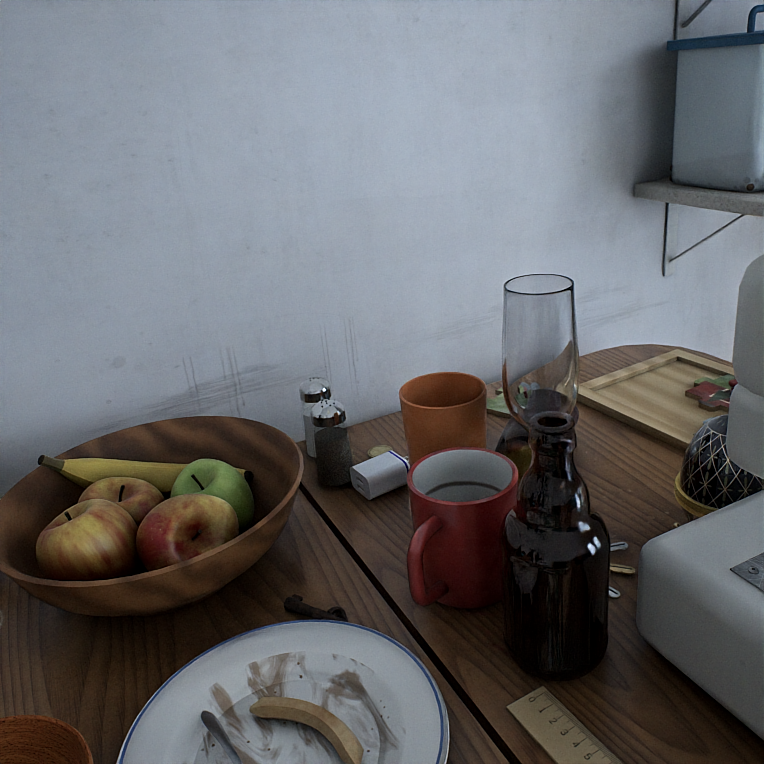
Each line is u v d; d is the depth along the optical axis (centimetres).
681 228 103.7
